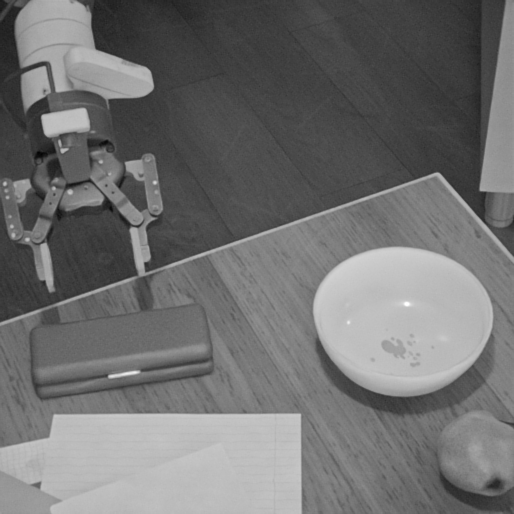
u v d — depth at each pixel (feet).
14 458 3.202
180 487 3.111
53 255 7.218
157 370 3.332
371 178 7.596
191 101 8.222
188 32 8.799
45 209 3.306
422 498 3.068
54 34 3.438
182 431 3.242
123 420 3.275
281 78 8.366
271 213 7.404
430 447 3.177
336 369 3.376
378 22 8.795
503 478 2.929
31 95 3.401
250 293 3.595
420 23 8.765
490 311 3.233
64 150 3.259
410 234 3.745
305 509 3.058
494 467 2.925
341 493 3.088
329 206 7.427
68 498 3.102
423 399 3.290
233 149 7.847
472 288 3.334
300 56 8.538
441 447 3.019
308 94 8.227
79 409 3.312
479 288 3.301
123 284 3.641
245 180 7.628
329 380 3.350
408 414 3.256
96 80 3.345
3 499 3.107
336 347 3.341
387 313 3.459
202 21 8.893
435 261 3.401
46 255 3.279
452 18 8.794
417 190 3.887
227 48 8.641
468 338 3.329
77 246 7.264
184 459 3.164
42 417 3.297
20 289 7.030
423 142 7.822
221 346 3.453
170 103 8.215
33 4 3.485
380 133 7.903
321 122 8.008
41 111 3.362
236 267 3.673
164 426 3.255
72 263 7.164
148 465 3.167
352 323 3.426
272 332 3.483
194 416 3.277
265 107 8.145
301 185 7.574
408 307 3.463
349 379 3.349
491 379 3.330
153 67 8.513
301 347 3.438
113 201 3.320
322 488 3.101
